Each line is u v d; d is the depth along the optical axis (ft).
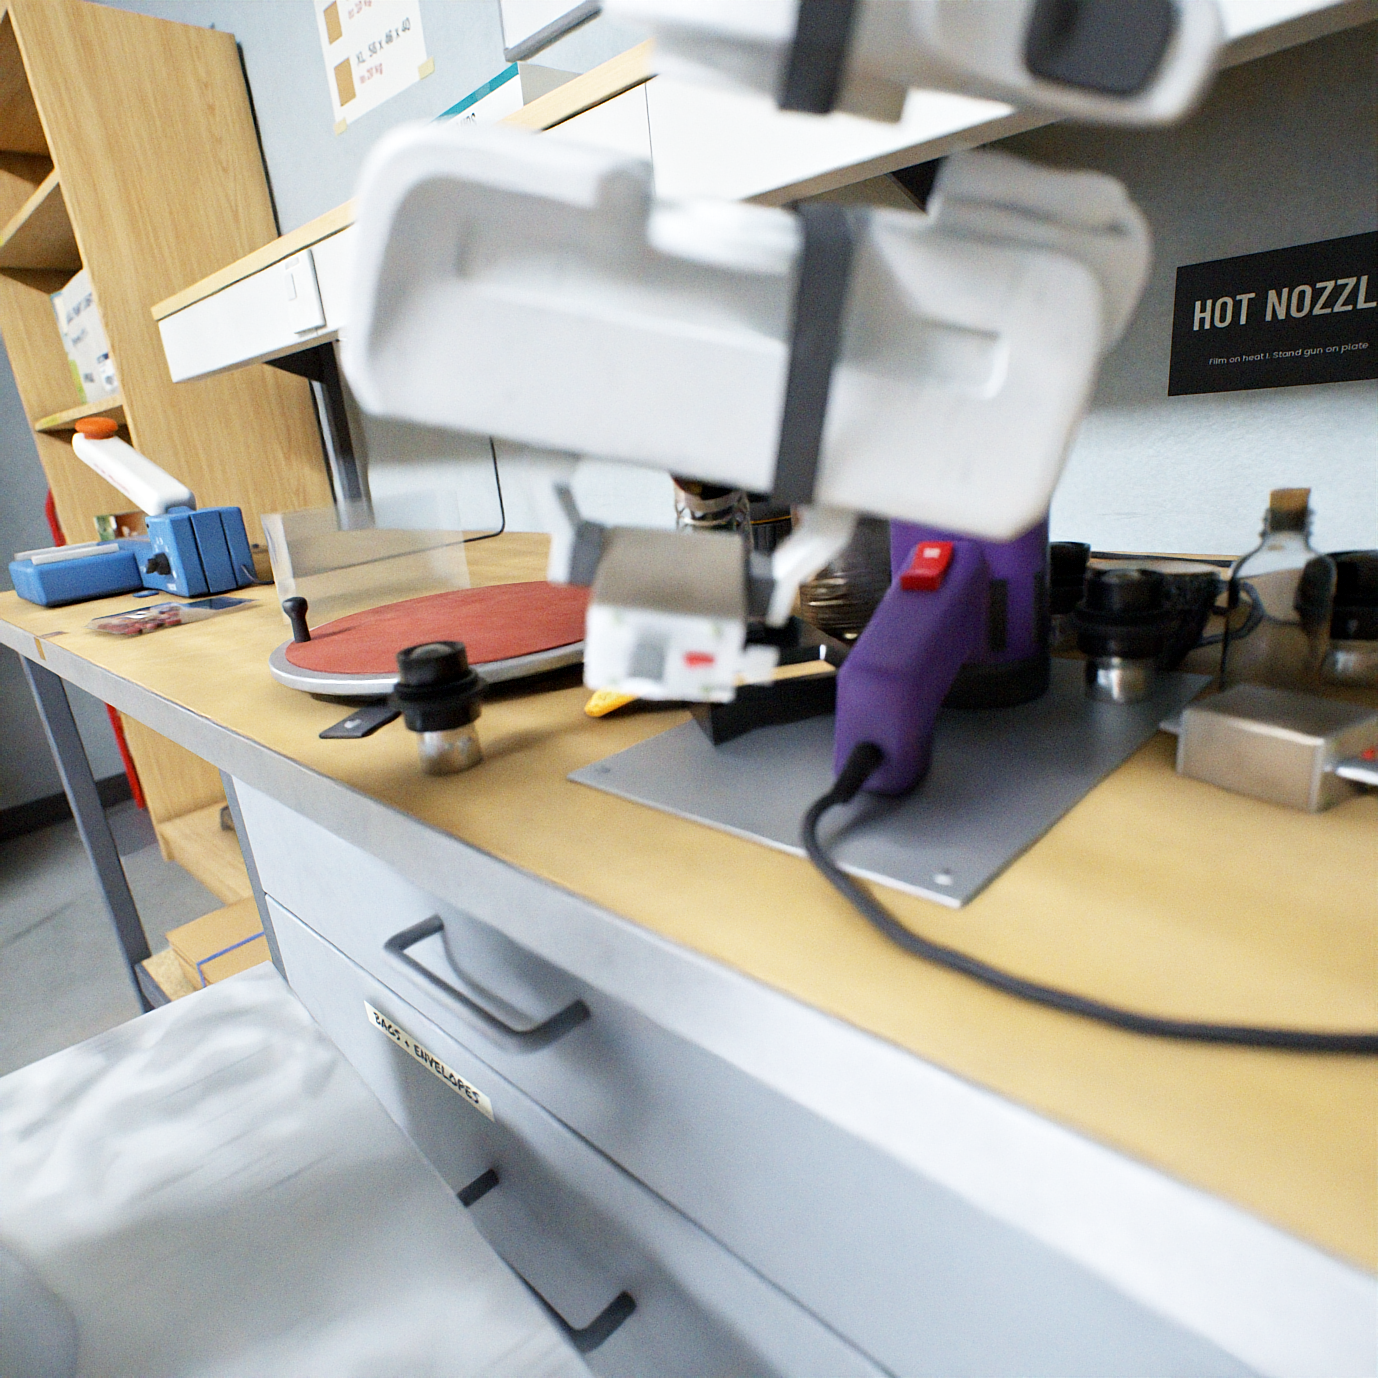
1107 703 1.435
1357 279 2.119
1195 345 2.381
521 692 1.870
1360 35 2.009
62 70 4.773
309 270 3.526
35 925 7.336
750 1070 0.894
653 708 1.679
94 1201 1.348
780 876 1.044
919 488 0.816
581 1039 1.431
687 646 0.853
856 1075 0.786
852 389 0.771
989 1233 0.926
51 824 9.391
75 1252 1.265
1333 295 2.157
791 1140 1.118
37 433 7.041
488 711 1.769
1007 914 0.922
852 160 1.865
